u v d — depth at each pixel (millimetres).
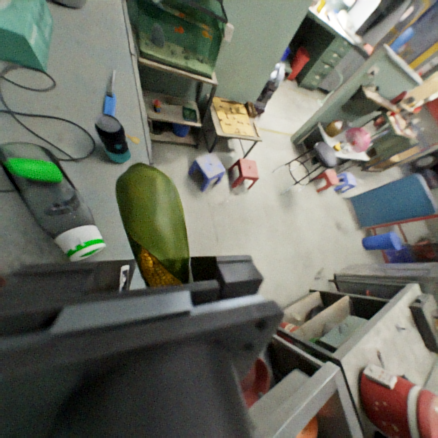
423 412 610
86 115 400
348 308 1445
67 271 59
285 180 2260
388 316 1065
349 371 799
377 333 970
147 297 53
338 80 3428
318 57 2848
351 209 2816
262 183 2046
